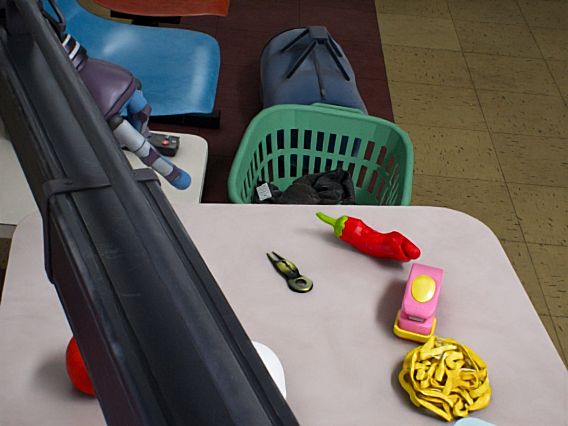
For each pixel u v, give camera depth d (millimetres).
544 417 1028
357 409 1008
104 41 2354
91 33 2361
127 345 542
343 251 1236
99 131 659
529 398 1049
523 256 2579
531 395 1054
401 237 1206
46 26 788
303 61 2842
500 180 2895
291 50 2984
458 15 3946
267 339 1082
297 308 1132
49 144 727
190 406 509
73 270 616
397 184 2448
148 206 593
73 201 654
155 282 590
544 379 1077
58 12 1008
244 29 3612
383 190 2582
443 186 2833
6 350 1027
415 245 1196
